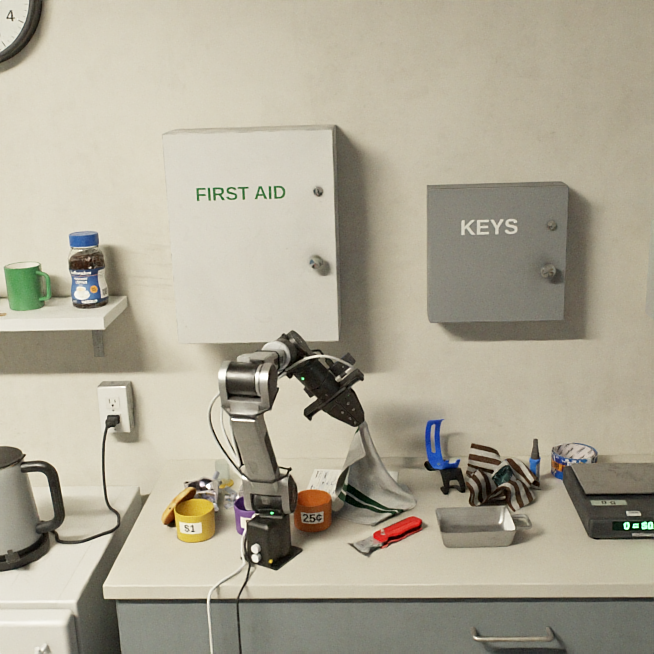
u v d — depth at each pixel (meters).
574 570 1.727
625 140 2.035
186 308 2.027
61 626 1.718
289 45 2.014
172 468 2.237
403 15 1.987
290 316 2.021
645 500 1.883
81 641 1.802
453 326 2.167
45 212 2.139
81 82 2.056
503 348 2.176
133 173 2.105
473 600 1.717
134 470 2.305
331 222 1.961
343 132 2.059
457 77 2.016
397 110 2.041
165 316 2.194
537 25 1.980
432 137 2.053
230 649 1.770
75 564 1.909
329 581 1.718
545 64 2.000
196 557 1.820
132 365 2.231
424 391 2.214
